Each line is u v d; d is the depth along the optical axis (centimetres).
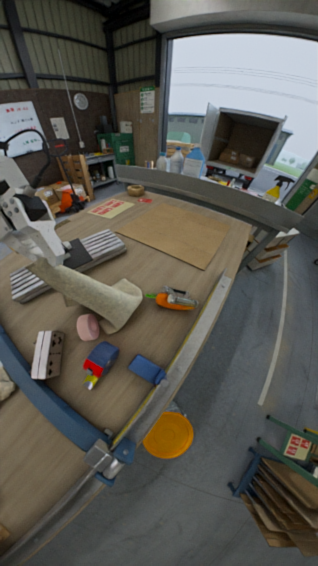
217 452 56.9
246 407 74.1
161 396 23.7
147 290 38.3
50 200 200.5
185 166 63.5
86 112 153.4
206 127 186.8
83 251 39.9
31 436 16.2
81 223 56.5
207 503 34.6
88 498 10.2
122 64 100.3
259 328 109.4
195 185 66.8
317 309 122.1
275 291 133.4
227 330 108.1
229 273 43.5
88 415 20.7
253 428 64.9
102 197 243.3
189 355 28.7
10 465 11.3
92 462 12.6
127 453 14.5
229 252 49.5
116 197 73.6
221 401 77.4
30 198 9.9
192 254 46.9
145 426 20.1
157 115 172.1
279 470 35.1
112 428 19.7
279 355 95.4
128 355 28.5
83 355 27.7
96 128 191.2
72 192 187.3
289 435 45.8
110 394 23.6
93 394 23.3
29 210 9.7
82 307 34.3
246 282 138.0
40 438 16.4
